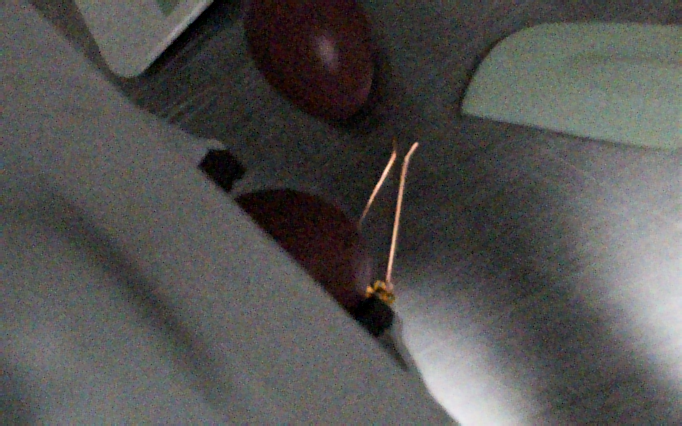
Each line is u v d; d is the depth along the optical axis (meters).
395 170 0.201
